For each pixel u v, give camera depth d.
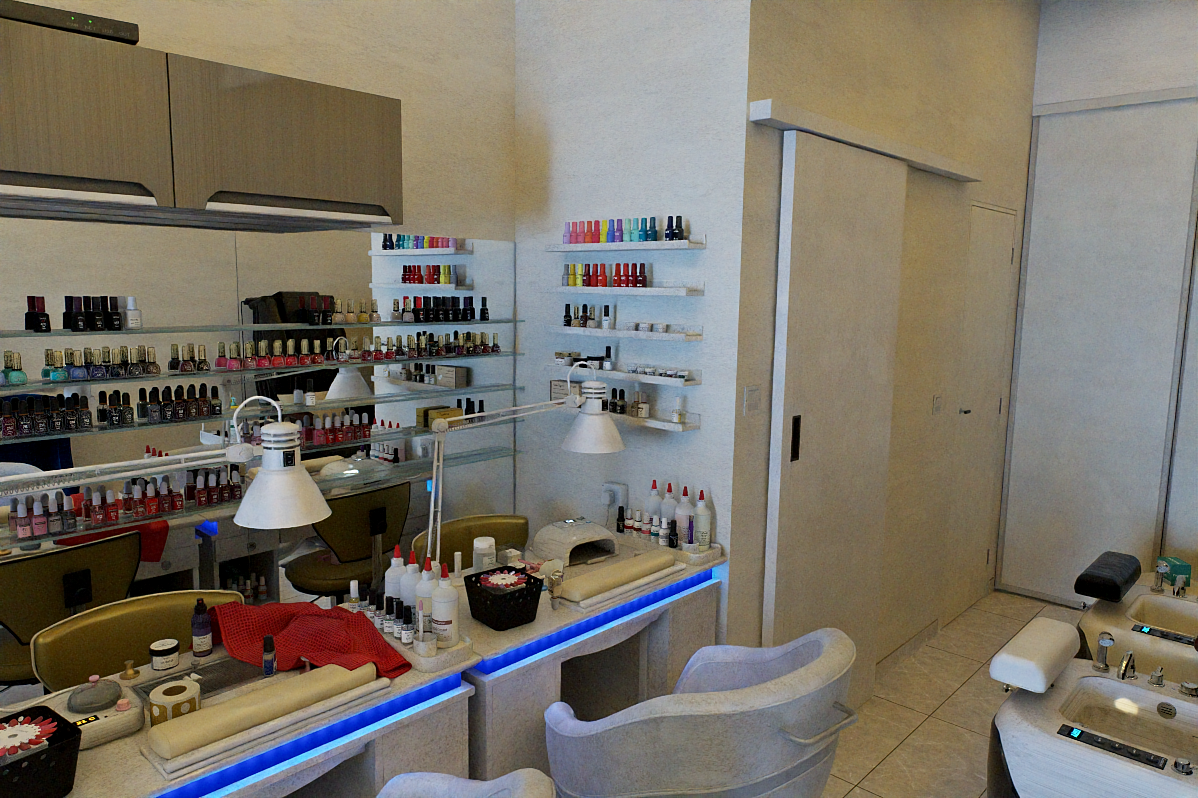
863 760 2.754
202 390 2.151
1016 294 4.120
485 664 1.806
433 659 1.666
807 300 2.494
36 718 1.327
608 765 1.594
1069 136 3.926
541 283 2.865
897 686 3.271
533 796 1.142
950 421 3.628
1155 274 3.740
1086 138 3.879
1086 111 3.869
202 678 1.691
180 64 1.774
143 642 1.863
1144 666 2.753
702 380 2.429
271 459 1.617
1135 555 3.891
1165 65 3.632
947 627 3.852
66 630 1.748
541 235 2.844
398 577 1.844
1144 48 3.679
